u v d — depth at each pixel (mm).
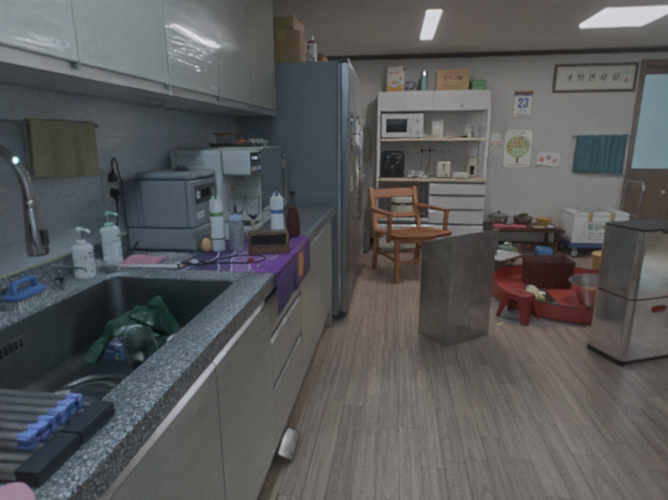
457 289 2784
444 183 4964
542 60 4948
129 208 1755
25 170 978
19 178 971
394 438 1971
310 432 2014
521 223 5157
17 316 1136
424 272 2940
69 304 1301
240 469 1271
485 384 2403
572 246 4915
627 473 1758
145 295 1489
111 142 1702
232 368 1183
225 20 1984
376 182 5511
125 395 780
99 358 1321
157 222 1754
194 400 957
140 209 1750
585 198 5233
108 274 1491
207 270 1531
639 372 2519
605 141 4985
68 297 1294
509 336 2987
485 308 2965
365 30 3977
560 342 2895
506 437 1974
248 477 1346
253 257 1696
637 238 2419
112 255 1592
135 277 1478
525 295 3180
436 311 2888
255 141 2507
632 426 2046
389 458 1847
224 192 2119
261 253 1724
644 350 2590
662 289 2514
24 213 987
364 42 4464
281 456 1862
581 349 2798
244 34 2233
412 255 5097
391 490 1679
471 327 2931
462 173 4943
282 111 2970
